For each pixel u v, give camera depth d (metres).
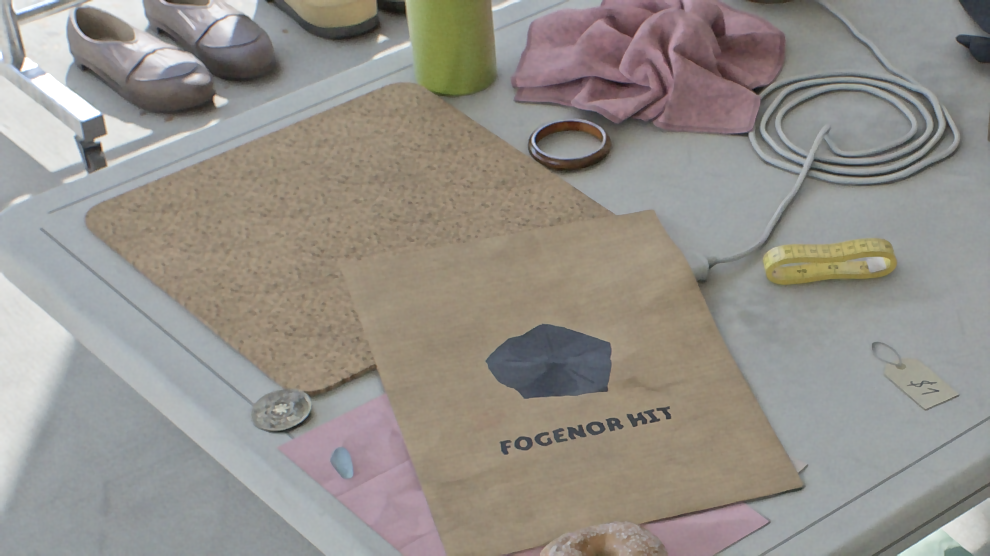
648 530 1.644
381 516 1.684
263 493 1.745
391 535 1.669
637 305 1.866
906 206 1.988
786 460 1.730
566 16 2.158
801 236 1.953
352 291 1.879
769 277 1.894
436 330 1.843
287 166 2.017
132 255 1.917
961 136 2.070
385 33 3.649
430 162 2.024
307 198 1.981
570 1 2.244
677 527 1.677
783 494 1.706
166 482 2.846
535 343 1.837
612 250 1.923
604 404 1.781
